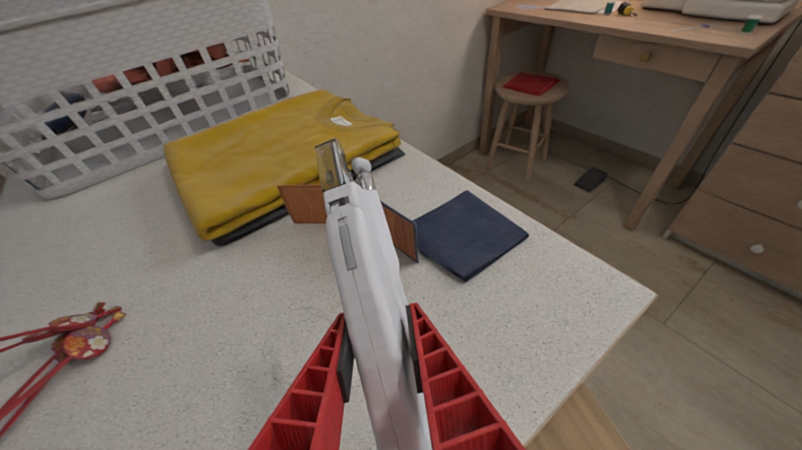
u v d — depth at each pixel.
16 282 0.444
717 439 0.856
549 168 1.726
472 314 0.336
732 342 1.020
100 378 0.332
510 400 0.277
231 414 0.293
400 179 0.511
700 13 1.013
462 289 0.358
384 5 1.131
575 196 1.555
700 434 0.868
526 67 1.809
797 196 0.941
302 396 0.090
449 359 0.098
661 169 1.162
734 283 1.157
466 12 1.360
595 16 1.152
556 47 1.714
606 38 1.103
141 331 0.366
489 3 1.409
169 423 0.294
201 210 0.422
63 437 0.295
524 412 0.269
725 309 1.095
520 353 0.303
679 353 1.014
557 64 1.753
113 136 0.738
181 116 0.623
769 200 0.995
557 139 1.906
